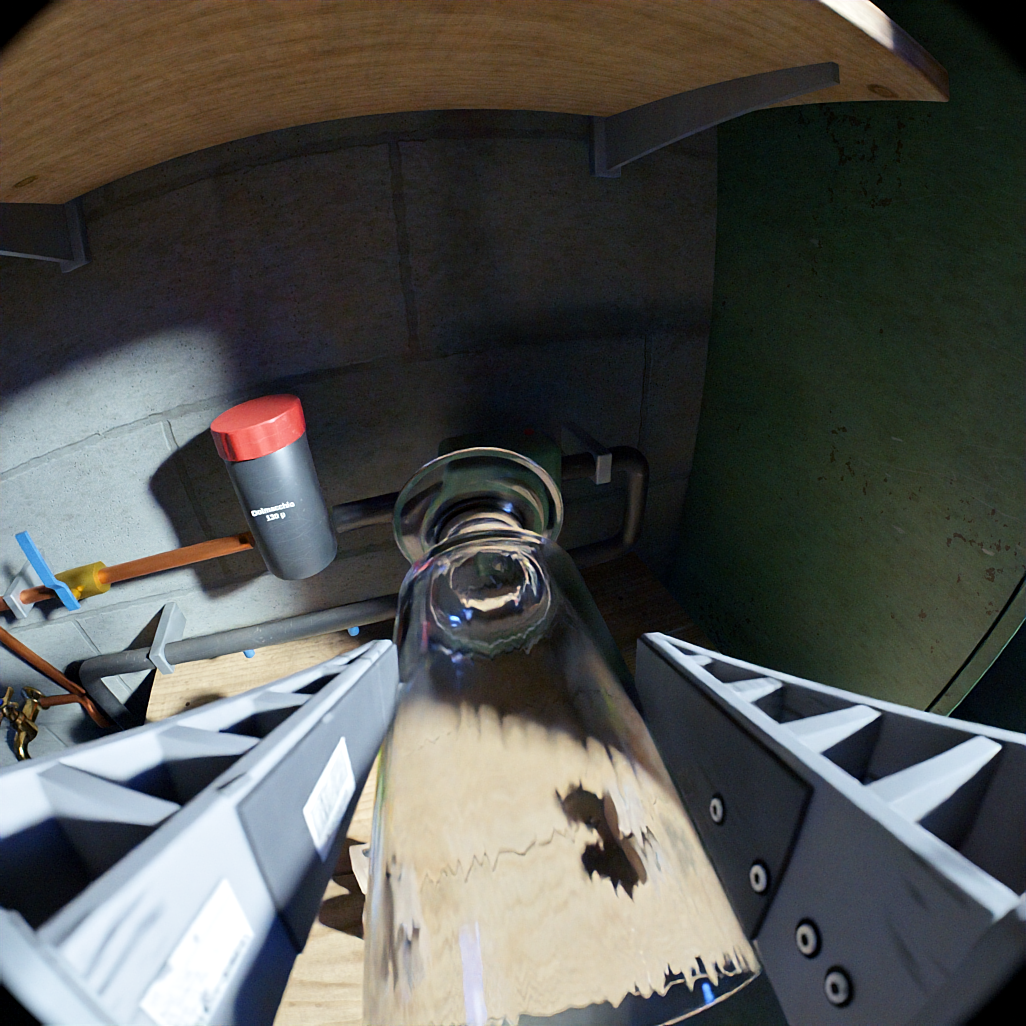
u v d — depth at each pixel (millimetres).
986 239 159
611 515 587
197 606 462
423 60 174
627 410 509
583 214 375
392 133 290
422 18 125
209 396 357
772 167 310
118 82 94
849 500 351
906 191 202
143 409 337
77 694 435
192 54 101
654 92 230
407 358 404
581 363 461
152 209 253
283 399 330
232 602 476
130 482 365
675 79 199
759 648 513
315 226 315
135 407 333
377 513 386
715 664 71
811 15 85
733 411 482
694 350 493
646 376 493
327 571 497
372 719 73
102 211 234
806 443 389
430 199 332
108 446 339
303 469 336
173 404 347
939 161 164
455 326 402
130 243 260
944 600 262
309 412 400
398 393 419
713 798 50
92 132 125
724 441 510
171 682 455
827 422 358
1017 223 131
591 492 556
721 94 194
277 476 317
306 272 333
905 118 169
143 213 252
